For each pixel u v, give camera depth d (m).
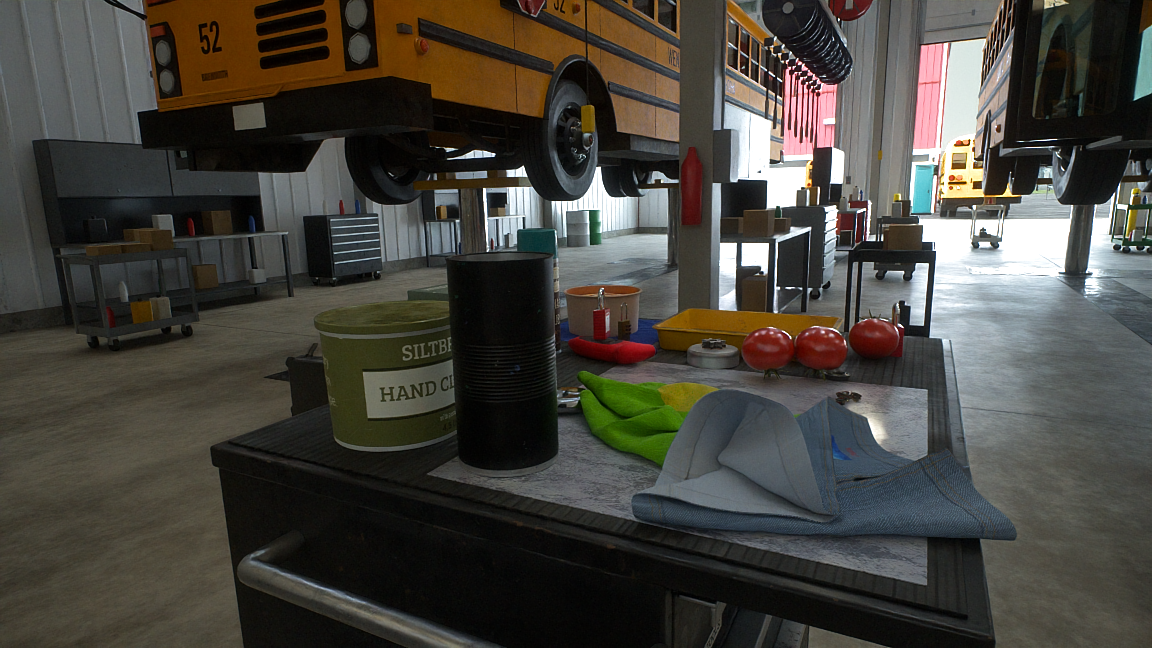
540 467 0.617
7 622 2.017
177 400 4.279
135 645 1.896
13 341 6.343
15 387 4.692
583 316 1.194
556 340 1.069
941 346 1.065
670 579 0.473
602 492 0.570
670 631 0.503
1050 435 3.306
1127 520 2.456
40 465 3.249
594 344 1.024
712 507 0.496
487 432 0.599
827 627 0.424
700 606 0.575
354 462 0.652
